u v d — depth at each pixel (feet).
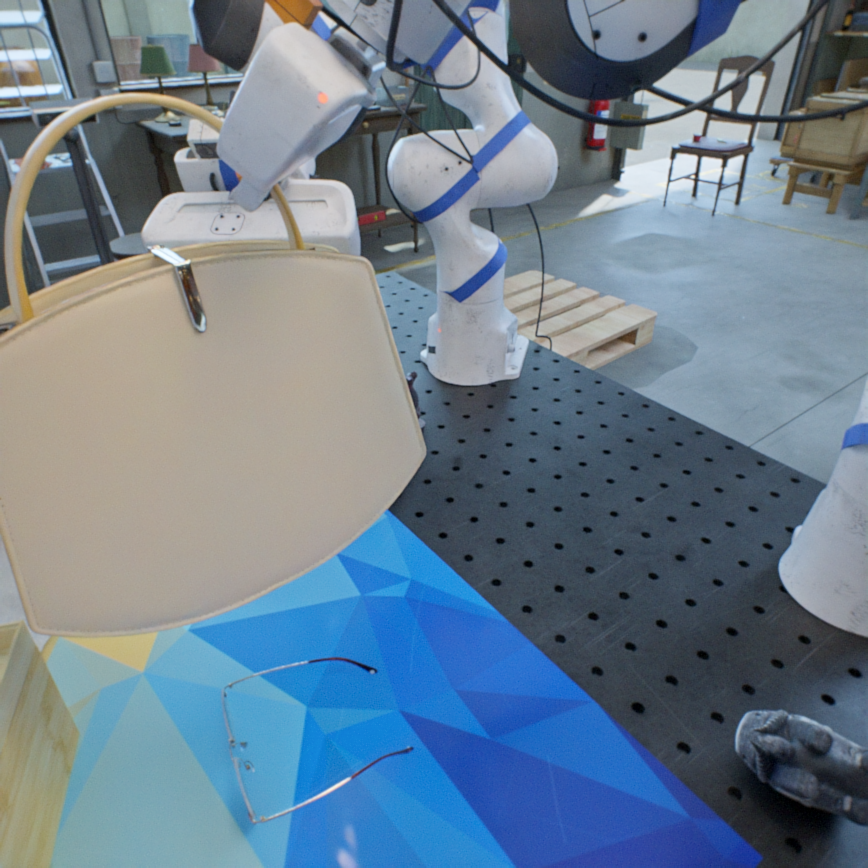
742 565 2.640
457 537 2.747
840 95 15.859
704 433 3.374
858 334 10.895
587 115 1.416
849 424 8.680
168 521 1.615
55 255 11.874
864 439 2.108
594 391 3.733
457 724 2.048
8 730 1.612
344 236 2.037
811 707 2.095
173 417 1.554
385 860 1.734
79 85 11.043
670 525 2.800
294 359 1.691
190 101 12.131
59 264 10.127
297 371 1.705
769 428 8.617
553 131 17.707
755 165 21.059
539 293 11.247
